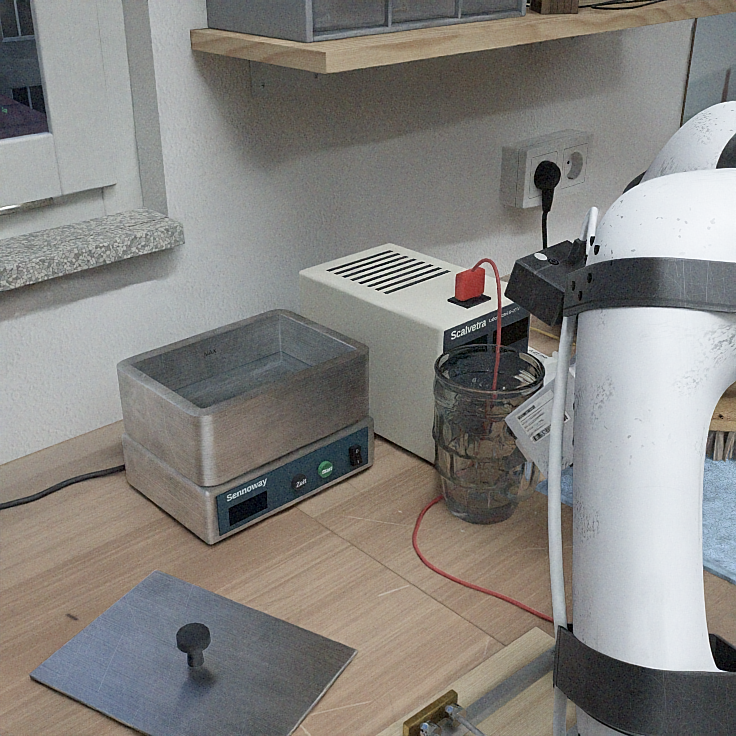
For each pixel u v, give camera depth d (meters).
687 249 0.347
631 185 0.608
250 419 0.787
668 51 1.499
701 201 0.354
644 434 0.345
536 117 1.328
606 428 0.358
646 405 0.345
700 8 1.149
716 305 0.344
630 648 0.345
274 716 0.635
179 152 0.959
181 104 0.943
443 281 0.953
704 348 0.347
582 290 0.383
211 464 0.775
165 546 0.813
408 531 0.832
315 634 0.705
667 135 1.578
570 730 0.608
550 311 0.678
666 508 0.342
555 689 0.403
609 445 0.356
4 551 0.808
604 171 1.486
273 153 1.039
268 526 0.839
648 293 0.348
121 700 0.648
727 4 1.188
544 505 0.867
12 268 0.847
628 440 0.349
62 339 0.937
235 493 0.801
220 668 0.675
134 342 0.996
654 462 0.343
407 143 1.173
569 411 0.664
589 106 1.404
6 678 0.677
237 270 1.058
